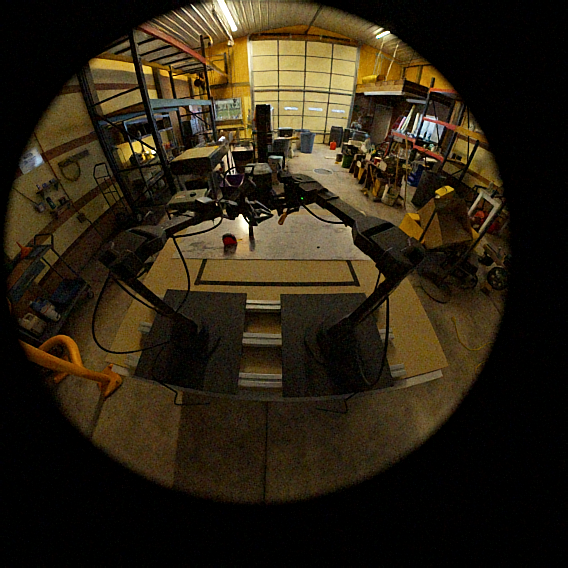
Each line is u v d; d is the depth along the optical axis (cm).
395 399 94.8
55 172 154.1
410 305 65.5
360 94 551.3
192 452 80.2
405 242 25.9
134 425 88.4
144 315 69.1
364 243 27.7
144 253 29.0
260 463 76.2
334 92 559.2
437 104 343.9
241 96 606.6
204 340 56.0
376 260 26.8
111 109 224.0
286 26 400.7
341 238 100.5
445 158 296.8
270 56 486.4
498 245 203.1
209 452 81.1
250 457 79.3
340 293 68.8
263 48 465.3
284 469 72.5
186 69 383.6
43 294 137.5
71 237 190.8
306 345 54.8
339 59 465.9
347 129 605.2
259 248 97.2
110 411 92.4
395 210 287.1
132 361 51.6
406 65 403.1
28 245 118.2
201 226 115.5
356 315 38.8
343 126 658.2
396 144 553.1
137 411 96.5
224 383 47.2
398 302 67.4
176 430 90.3
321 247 95.6
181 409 101.7
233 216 55.8
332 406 100.2
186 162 244.8
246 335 59.1
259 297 74.9
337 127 612.6
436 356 47.6
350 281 78.1
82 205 206.1
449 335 120.1
